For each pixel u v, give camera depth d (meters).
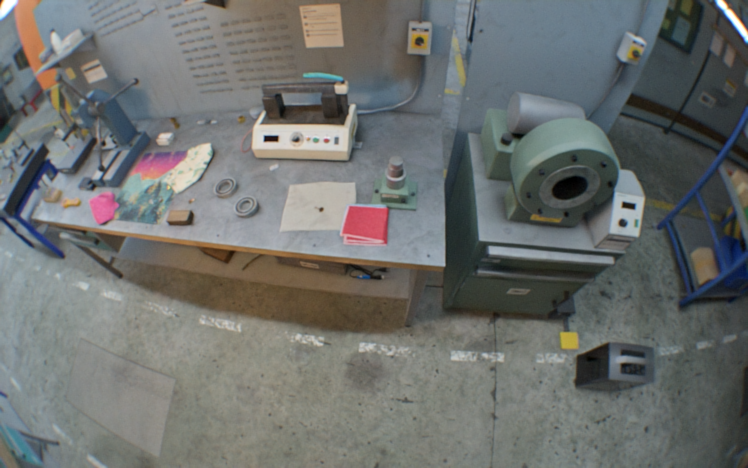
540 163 0.773
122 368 1.493
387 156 1.133
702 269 1.393
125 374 1.474
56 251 1.845
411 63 1.076
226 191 1.050
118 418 1.317
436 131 1.206
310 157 1.119
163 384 1.462
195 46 1.050
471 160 1.203
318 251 0.928
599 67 0.905
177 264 1.688
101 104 0.929
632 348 1.163
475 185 1.125
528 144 0.822
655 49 1.840
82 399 1.342
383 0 0.875
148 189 1.110
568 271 1.111
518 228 1.017
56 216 1.077
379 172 1.091
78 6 0.744
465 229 1.239
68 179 1.218
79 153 1.239
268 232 0.971
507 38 0.917
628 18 0.693
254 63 1.128
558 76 0.993
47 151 1.601
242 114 1.336
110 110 1.047
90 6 0.768
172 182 1.113
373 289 1.579
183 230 0.990
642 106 2.392
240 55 1.095
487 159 1.131
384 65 1.098
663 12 0.593
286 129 1.078
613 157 0.701
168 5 0.871
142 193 1.101
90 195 1.128
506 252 1.009
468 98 1.165
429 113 1.268
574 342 1.377
